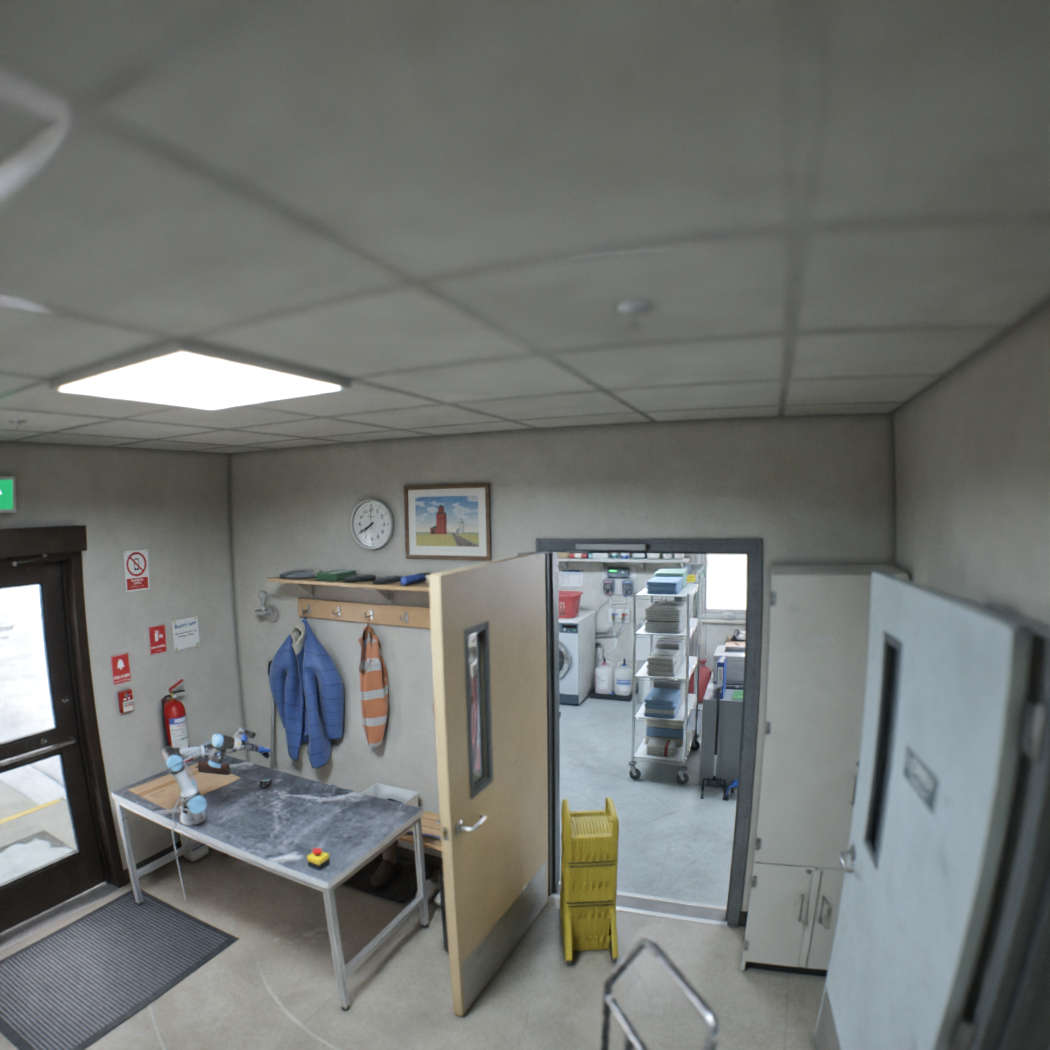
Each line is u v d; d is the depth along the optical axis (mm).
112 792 2968
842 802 2373
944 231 737
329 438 3501
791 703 2462
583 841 2800
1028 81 400
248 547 4143
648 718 4867
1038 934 913
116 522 3352
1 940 2439
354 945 2856
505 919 2759
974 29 356
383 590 3625
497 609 2727
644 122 552
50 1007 2074
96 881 3096
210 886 3279
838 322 1233
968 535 1561
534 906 3085
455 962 2350
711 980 2515
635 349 1541
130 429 2649
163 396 1760
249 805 2984
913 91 451
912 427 2229
